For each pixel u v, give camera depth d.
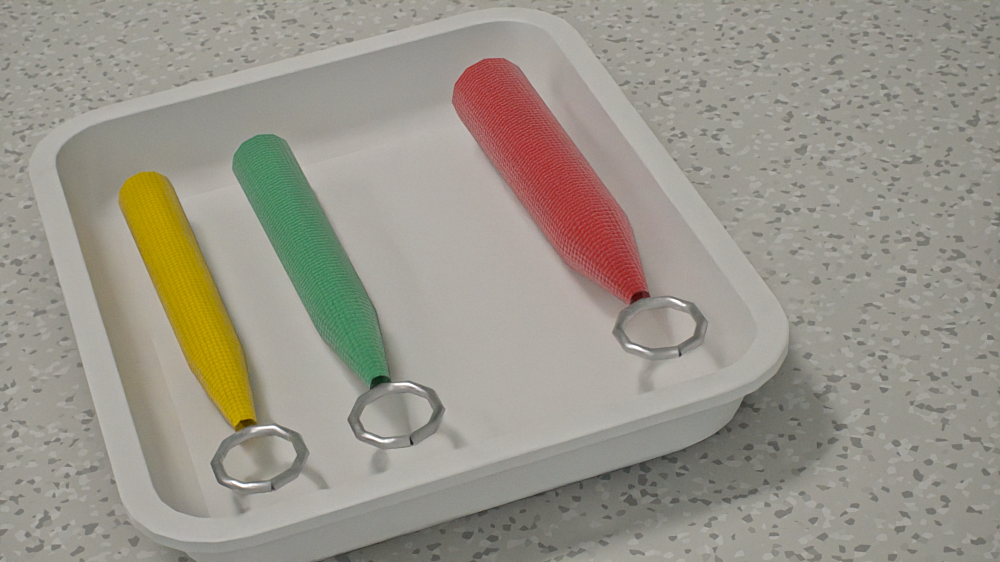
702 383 0.510
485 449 0.500
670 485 0.526
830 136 0.639
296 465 0.523
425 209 0.626
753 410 0.545
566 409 0.549
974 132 0.633
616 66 0.683
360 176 0.643
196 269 0.583
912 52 0.672
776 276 0.588
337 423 0.554
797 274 0.588
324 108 0.653
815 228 0.604
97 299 0.566
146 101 0.639
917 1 0.696
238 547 0.487
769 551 0.505
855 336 0.564
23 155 0.678
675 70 0.678
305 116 0.652
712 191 0.623
